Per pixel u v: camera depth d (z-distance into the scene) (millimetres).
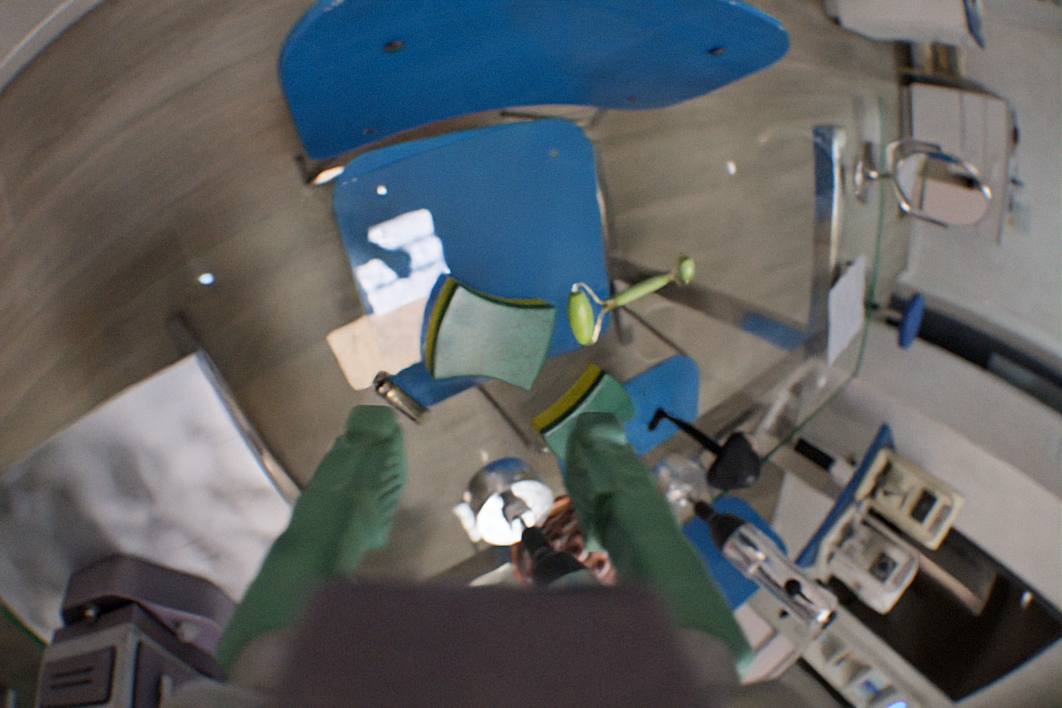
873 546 1401
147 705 130
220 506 247
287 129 677
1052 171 1065
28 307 445
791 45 1166
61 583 171
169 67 458
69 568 176
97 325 592
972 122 1330
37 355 496
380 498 101
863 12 994
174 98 503
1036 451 1073
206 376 213
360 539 94
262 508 267
